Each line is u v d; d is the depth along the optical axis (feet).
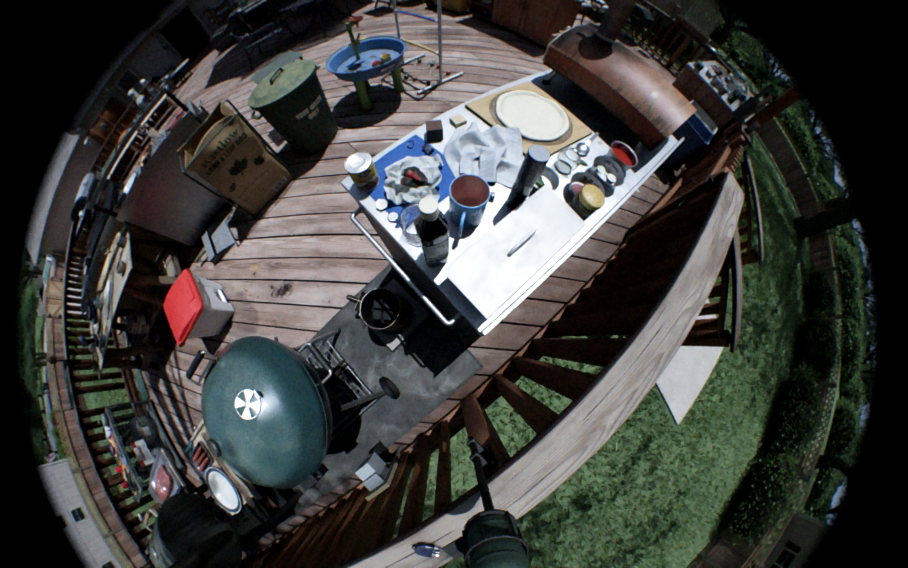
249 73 5.361
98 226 1.960
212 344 5.067
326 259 5.109
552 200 1.949
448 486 2.534
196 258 5.127
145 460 3.473
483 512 1.095
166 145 2.236
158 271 4.178
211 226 4.932
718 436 6.880
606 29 1.168
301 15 5.468
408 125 5.226
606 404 1.740
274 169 4.451
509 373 4.777
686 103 1.308
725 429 6.949
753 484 5.769
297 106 3.494
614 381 1.744
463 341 5.066
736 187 1.805
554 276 5.115
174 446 4.980
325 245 5.118
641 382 1.743
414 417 5.017
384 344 5.053
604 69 1.529
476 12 5.103
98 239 2.029
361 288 5.094
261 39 4.022
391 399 5.026
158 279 3.641
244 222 5.144
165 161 2.500
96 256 2.161
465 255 1.936
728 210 1.791
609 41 1.314
